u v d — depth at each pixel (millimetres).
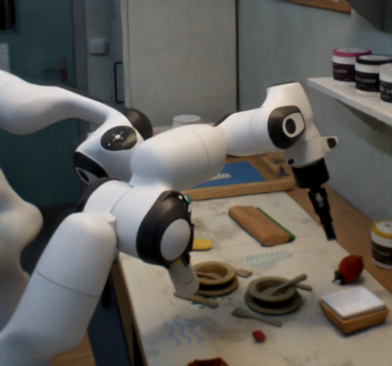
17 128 1375
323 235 1903
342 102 1896
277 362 1322
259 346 1376
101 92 3896
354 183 2120
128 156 1202
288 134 1334
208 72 3277
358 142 2075
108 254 1012
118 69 3405
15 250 1522
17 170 3851
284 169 2484
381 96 1594
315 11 2343
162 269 1719
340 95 1741
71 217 1024
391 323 1451
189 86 3265
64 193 3938
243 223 1942
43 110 1377
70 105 1397
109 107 1376
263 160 2487
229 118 1414
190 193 2175
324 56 2290
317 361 1322
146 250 1022
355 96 1704
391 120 1488
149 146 1108
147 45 3184
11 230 1531
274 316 1488
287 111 1348
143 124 1334
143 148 1111
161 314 1506
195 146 1137
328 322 1460
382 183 1939
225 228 1965
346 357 1333
